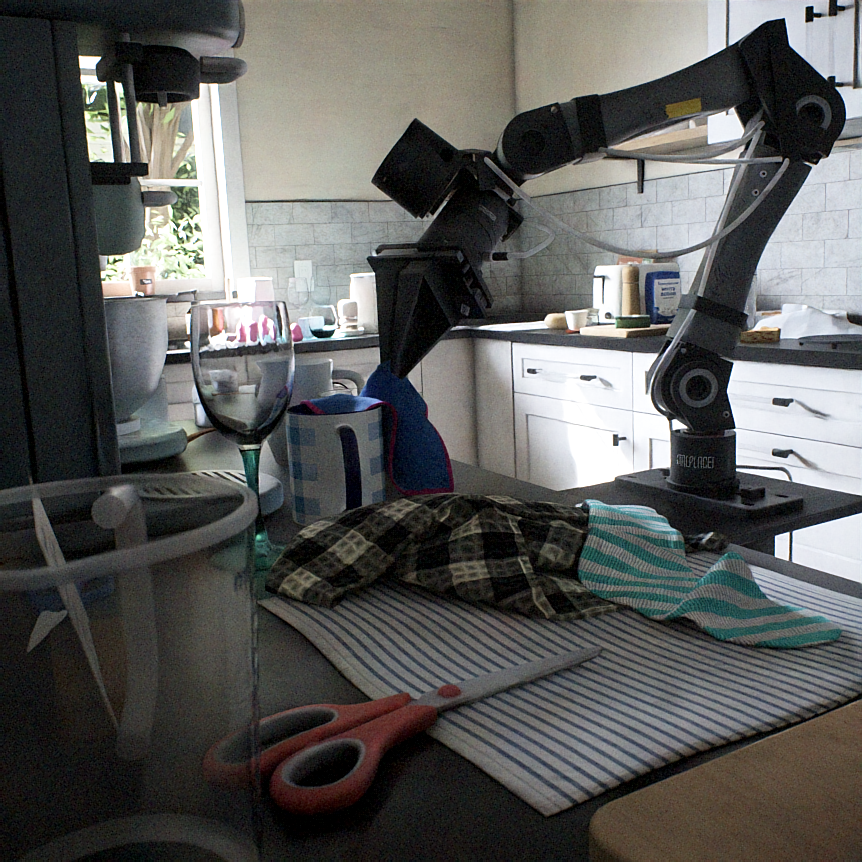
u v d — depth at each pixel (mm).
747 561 665
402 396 838
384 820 373
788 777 349
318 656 535
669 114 883
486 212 894
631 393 2603
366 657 527
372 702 448
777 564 656
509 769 403
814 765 356
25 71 698
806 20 2234
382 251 884
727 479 946
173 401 2838
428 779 401
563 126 885
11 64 693
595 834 321
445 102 3806
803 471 2135
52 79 707
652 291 2726
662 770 400
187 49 816
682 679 483
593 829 324
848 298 2674
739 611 554
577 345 2750
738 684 473
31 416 730
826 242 2715
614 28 3386
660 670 494
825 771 352
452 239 870
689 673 489
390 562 626
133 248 1122
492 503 656
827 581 618
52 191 717
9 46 691
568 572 643
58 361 734
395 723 425
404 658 524
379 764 415
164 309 1141
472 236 879
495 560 617
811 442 2098
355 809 381
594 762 406
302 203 3570
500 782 395
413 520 644
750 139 942
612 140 887
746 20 2448
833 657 499
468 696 456
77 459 749
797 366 2106
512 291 4057
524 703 464
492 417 3248
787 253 2838
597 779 392
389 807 382
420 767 411
